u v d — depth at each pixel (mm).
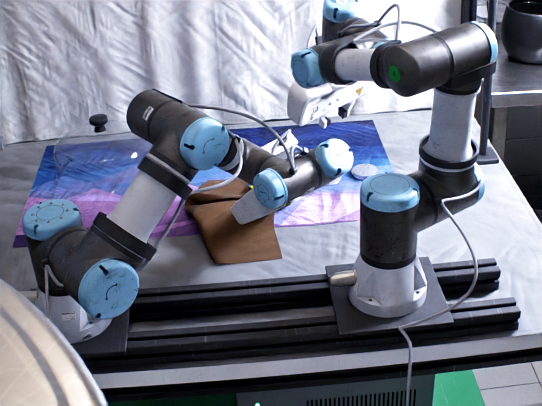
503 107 2075
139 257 1165
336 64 1263
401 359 1317
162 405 2098
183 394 1337
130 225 1156
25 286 1497
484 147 1794
